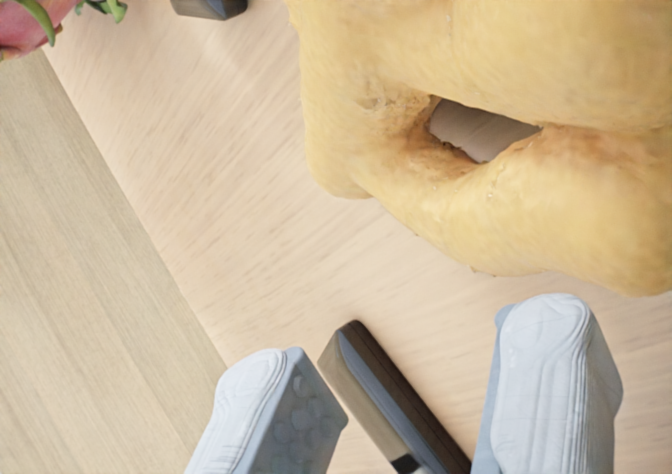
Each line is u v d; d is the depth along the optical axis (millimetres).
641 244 155
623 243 156
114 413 1480
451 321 286
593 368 113
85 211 1564
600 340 117
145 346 1529
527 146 182
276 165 332
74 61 452
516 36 145
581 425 105
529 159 176
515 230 180
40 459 1419
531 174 174
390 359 325
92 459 1446
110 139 457
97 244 1555
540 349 114
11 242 1508
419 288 293
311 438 135
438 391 311
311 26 202
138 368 1515
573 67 138
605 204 157
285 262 360
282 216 346
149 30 368
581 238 162
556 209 167
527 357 114
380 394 321
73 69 458
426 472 315
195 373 1543
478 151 242
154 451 1482
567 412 106
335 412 143
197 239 422
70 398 1464
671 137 154
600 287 226
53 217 1544
